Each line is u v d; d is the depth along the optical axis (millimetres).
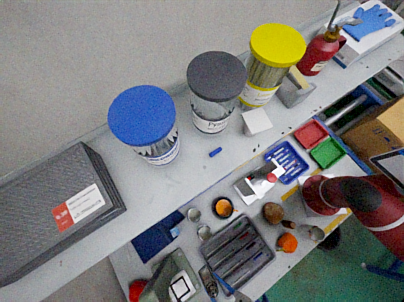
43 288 301
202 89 249
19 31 191
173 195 358
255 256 825
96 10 215
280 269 812
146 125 228
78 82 276
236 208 902
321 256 1517
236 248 835
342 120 1646
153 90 247
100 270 761
